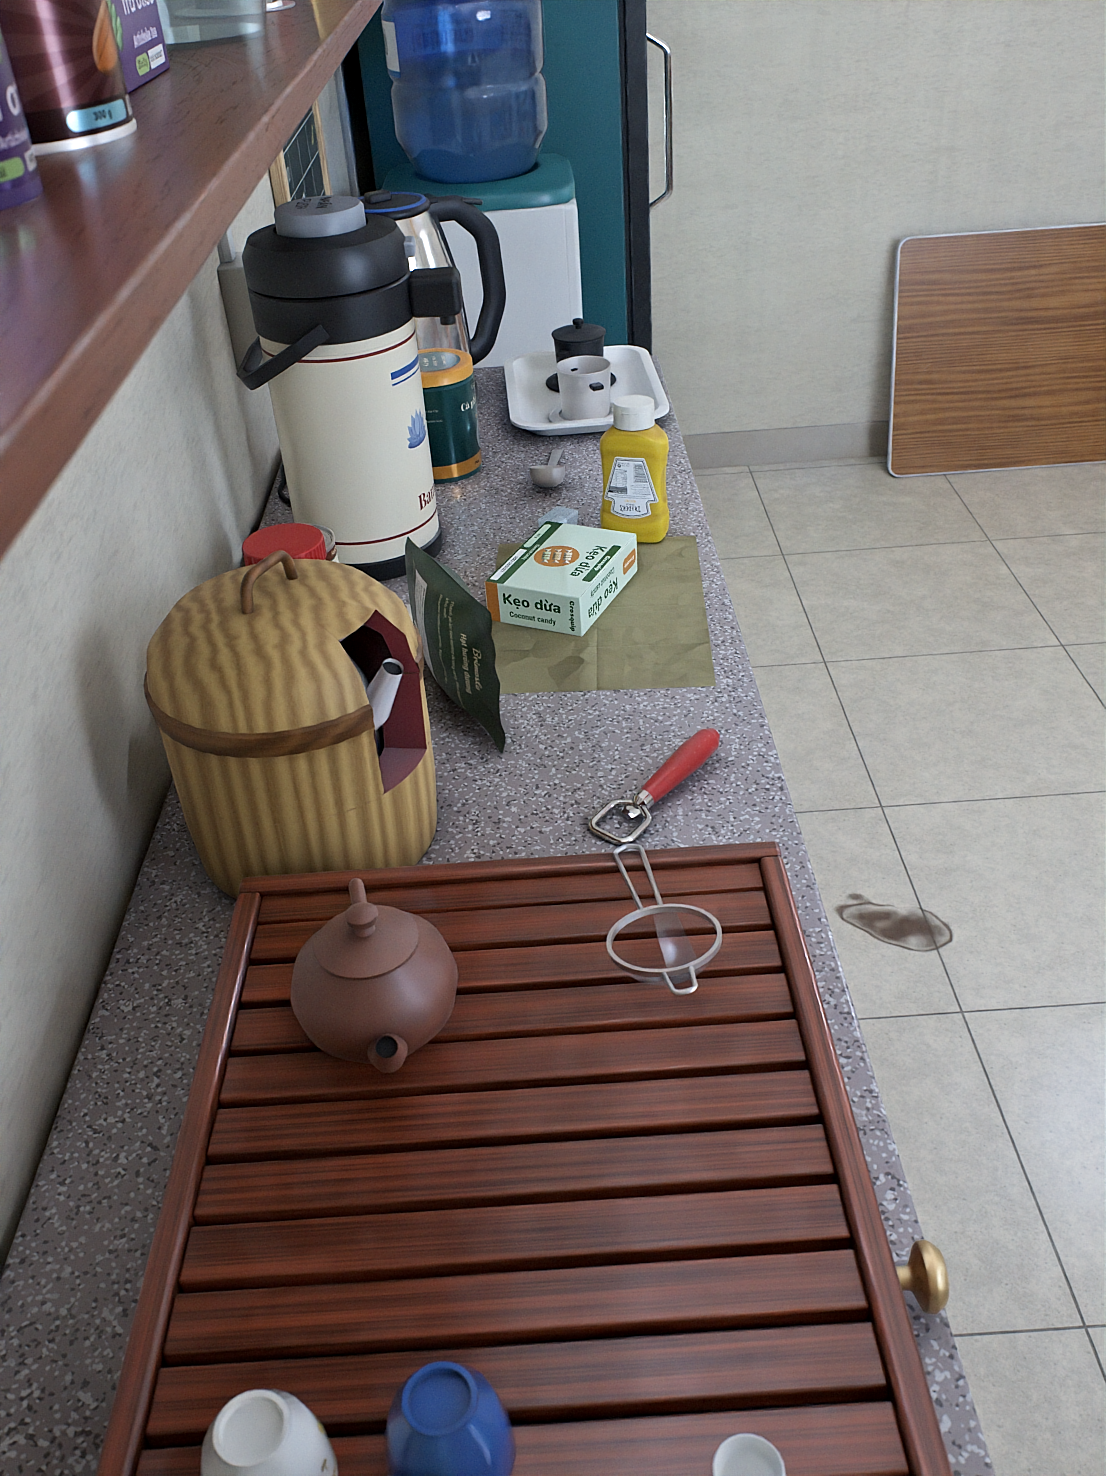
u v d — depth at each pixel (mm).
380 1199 669
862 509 3357
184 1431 578
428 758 956
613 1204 658
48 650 874
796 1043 737
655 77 3071
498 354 2363
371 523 1318
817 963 868
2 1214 749
